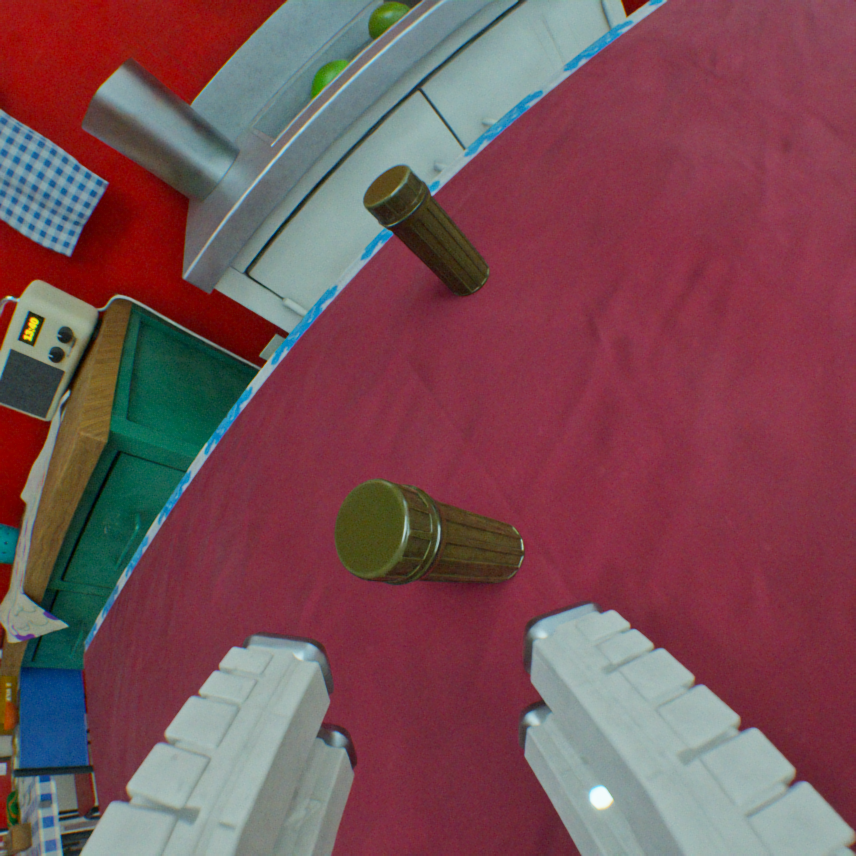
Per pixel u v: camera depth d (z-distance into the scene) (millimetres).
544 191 238
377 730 179
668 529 144
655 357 168
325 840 62
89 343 673
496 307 227
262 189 352
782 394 133
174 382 654
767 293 146
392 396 249
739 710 107
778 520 121
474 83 390
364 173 414
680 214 180
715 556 131
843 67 141
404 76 355
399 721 175
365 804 166
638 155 206
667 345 166
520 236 235
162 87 370
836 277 129
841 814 74
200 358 781
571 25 374
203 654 281
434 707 169
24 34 312
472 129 430
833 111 141
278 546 265
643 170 201
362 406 261
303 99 536
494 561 152
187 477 388
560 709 68
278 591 251
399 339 263
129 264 636
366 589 213
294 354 333
